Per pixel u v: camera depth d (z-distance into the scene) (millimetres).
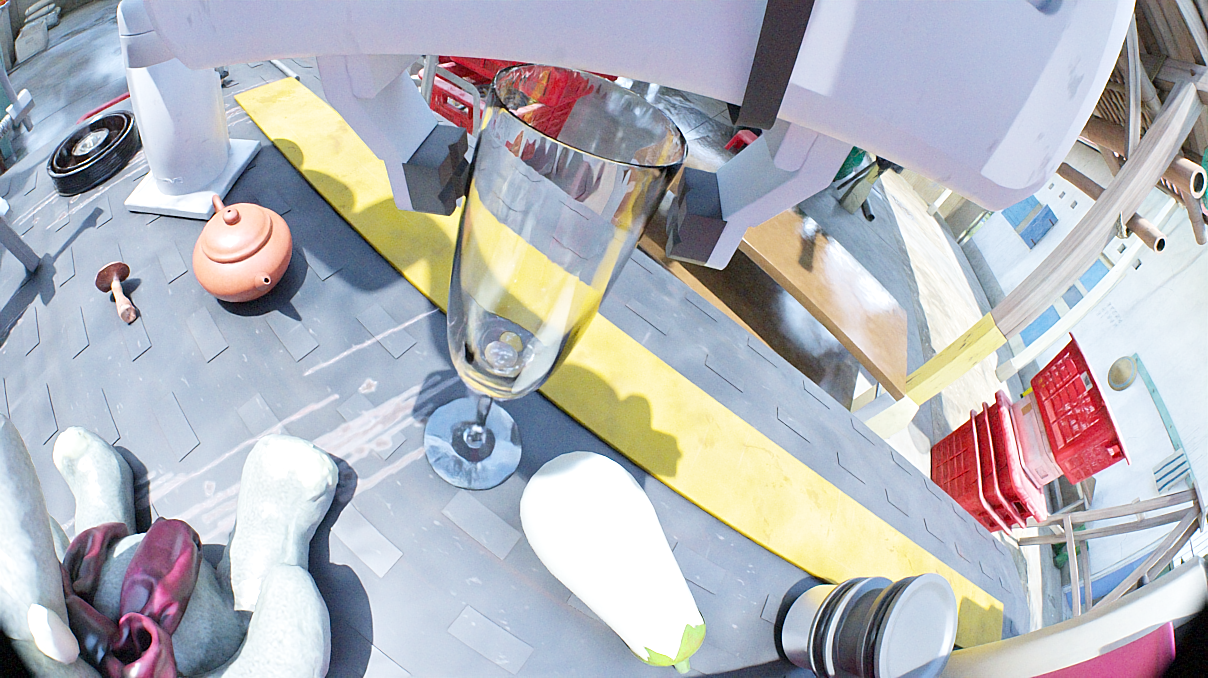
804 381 485
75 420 112
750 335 510
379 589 173
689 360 384
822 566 269
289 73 444
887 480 392
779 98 51
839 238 2779
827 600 199
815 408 443
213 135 257
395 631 160
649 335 384
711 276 1490
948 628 135
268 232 236
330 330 266
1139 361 1428
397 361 275
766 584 253
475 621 181
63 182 166
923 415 1769
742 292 1502
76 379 126
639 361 351
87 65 1001
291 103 403
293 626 99
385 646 151
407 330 294
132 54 137
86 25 1193
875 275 2656
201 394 188
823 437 397
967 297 3862
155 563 72
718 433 330
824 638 172
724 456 317
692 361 385
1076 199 3081
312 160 357
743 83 51
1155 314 1339
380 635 154
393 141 78
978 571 315
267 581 111
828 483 333
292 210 316
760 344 505
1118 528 642
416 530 206
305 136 375
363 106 70
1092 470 711
